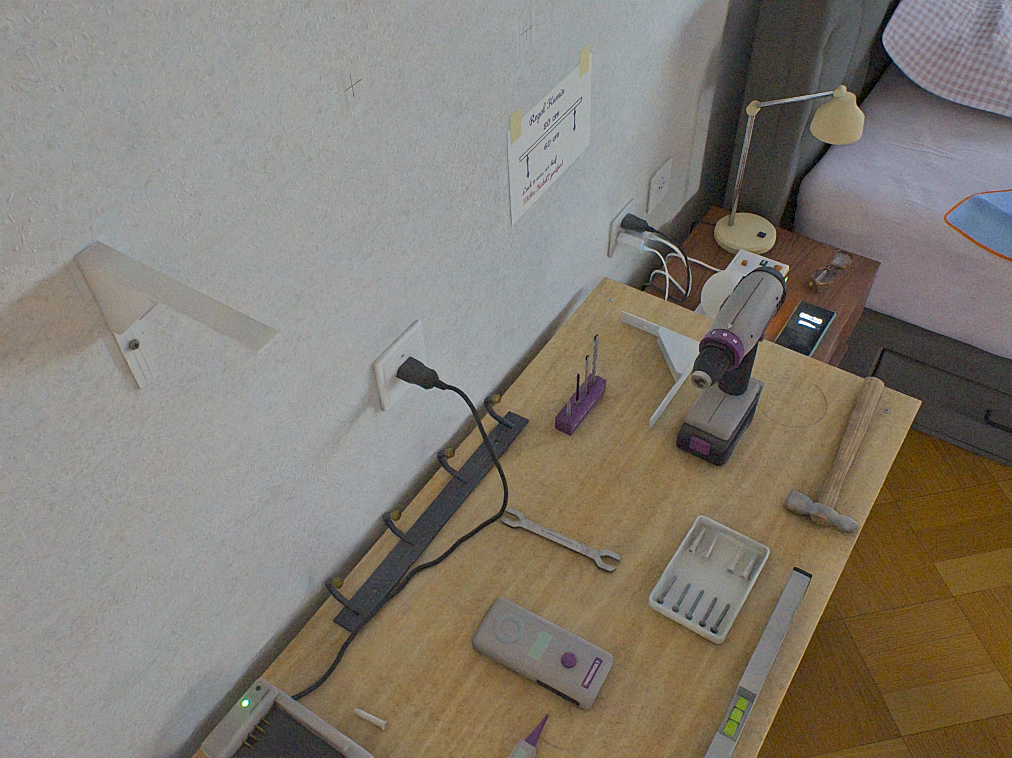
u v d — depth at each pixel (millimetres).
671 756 1030
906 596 2010
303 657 1121
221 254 803
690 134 1936
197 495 908
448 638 1131
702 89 1888
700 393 1305
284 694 1048
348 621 1146
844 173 2046
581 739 1045
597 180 1444
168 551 904
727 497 1259
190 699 1044
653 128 1742
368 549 1274
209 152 746
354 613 1153
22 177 619
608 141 1420
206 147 741
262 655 1142
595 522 1238
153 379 789
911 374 2141
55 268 668
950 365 2066
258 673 1151
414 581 1186
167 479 861
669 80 1714
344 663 1114
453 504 1258
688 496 1262
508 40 1061
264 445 969
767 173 1987
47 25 593
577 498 1265
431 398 1255
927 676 1890
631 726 1053
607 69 1316
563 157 1305
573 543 1210
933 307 2045
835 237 2073
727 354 1125
